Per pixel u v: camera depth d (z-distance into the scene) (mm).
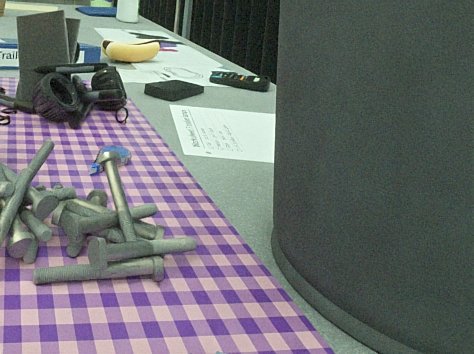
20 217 420
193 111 816
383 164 307
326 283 345
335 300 340
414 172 294
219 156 631
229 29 3318
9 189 394
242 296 363
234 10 3297
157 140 671
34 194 402
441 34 281
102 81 773
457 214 282
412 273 299
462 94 276
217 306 350
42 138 647
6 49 1004
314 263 354
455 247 284
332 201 337
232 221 472
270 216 487
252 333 326
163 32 1701
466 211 279
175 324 330
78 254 400
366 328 323
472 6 271
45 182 523
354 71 320
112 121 735
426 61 286
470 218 279
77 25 818
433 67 284
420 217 294
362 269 321
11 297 344
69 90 729
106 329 321
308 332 331
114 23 1845
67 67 756
